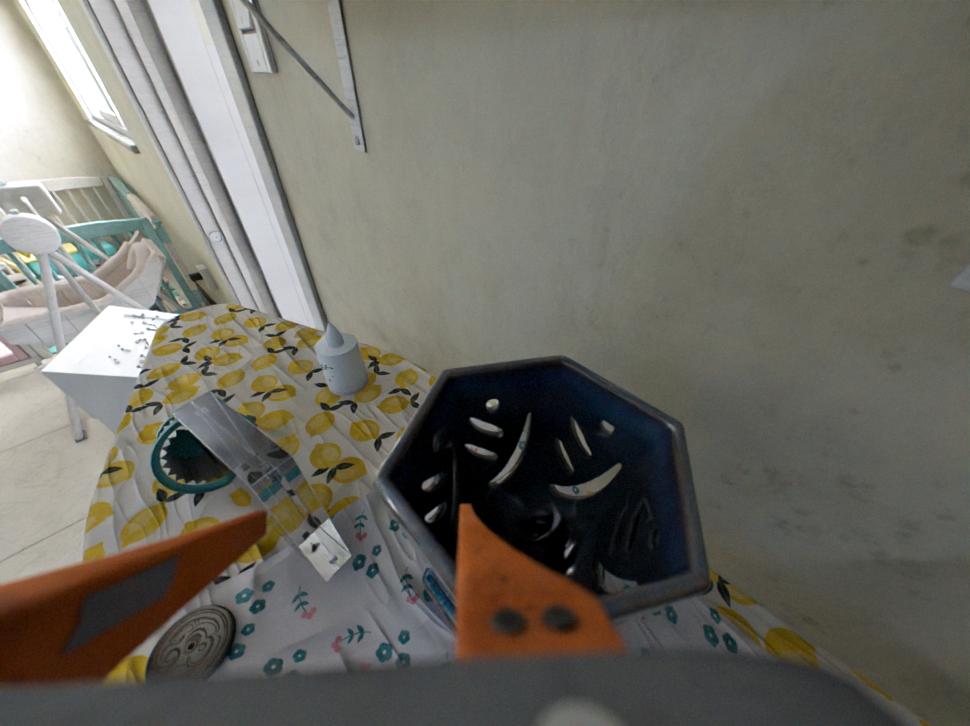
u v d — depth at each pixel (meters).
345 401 0.385
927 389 0.172
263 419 0.361
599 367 0.308
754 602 0.246
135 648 0.064
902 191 0.149
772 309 0.201
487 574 0.055
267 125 0.530
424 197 0.361
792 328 0.198
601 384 0.196
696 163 0.193
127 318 1.055
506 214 0.299
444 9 0.251
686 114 0.186
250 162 1.251
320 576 0.248
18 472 1.292
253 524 0.100
